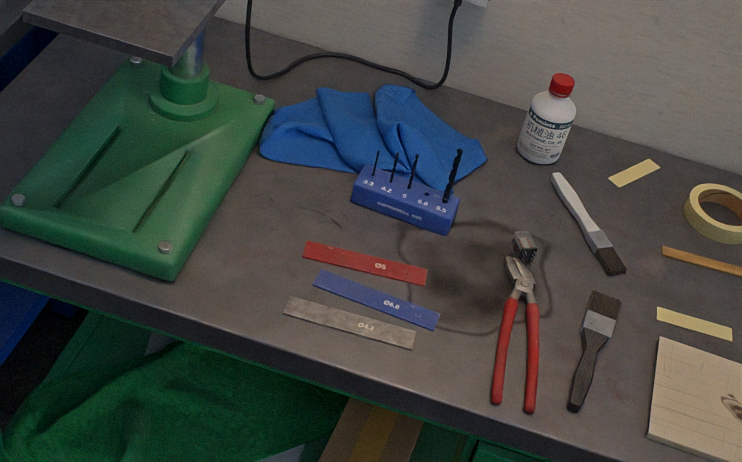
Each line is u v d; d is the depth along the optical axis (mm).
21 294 1943
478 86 1604
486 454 1212
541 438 1130
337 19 1594
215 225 1279
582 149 1532
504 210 1397
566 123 1435
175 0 1107
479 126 1531
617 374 1211
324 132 1430
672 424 1156
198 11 1099
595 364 1217
